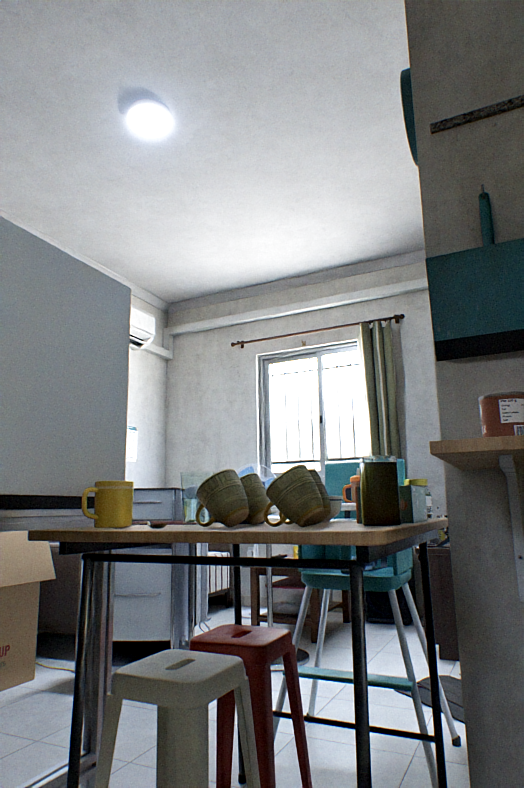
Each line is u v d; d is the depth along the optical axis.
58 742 1.849
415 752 1.727
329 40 2.293
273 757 1.244
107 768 1.056
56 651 3.059
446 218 1.177
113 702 1.086
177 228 3.802
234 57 2.371
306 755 1.406
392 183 3.317
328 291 4.538
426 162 1.279
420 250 4.179
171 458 4.949
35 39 2.263
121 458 1.413
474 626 1.070
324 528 0.882
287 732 1.898
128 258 4.240
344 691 2.311
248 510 1.028
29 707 2.186
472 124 1.187
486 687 0.995
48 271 1.247
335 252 4.201
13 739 1.880
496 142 1.157
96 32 2.235
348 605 3.697
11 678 2.438
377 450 3.964
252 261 4.329
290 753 1.735
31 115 2.696
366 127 2.823
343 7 2.143
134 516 2.450
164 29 2.227
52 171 3.142
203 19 2.185
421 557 1.411
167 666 1.141
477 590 1.028
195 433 4.880
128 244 4.018
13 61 2.372
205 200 3.464
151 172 3.167
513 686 0.976
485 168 1.158
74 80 2.482
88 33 2.239
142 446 4.692
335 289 4.512
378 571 1.770
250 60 2.388
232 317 4.826
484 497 1.050
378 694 2.266
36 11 2.137
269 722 1.256
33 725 2.001
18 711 2.144
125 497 1.135
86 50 2.322
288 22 2.205
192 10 2.145
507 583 1.008
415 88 1.324
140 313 4.500
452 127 1.204
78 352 1.309
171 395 5.069
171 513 2.443
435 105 1.293
